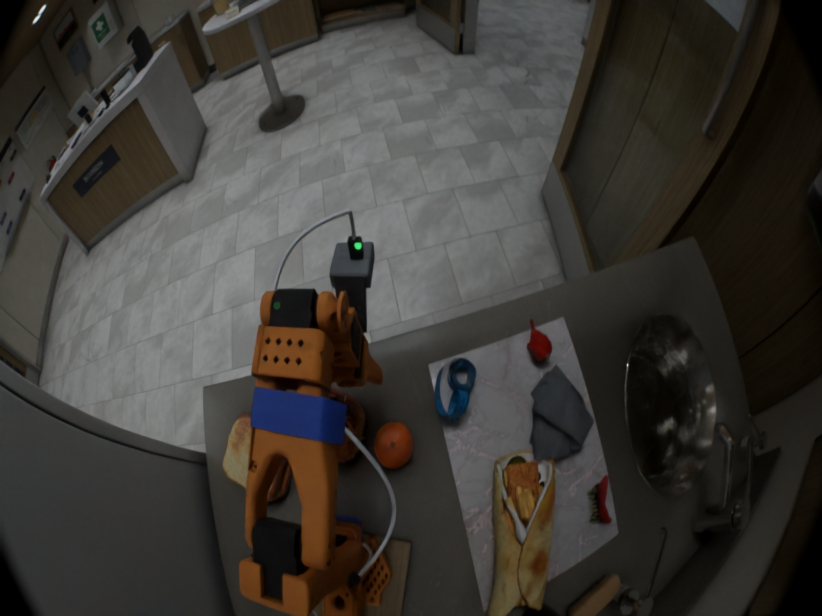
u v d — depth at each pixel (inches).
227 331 56.96
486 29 105.06
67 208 53.75
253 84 96.22
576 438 14.30
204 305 59.59
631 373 21.18
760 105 9.90
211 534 14.00
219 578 12.72
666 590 9.35
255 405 7.05
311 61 97.93
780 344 12.86
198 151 81.23
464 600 12.33
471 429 16.04
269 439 6.74
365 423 16.46
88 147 46.65
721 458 12.40
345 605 10.10
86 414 7.15
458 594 12.50
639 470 13.77
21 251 42.54
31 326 49.35
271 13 86.78
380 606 12.09
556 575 12.24
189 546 11.45
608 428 15.24
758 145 12.46
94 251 72.32
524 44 99.94
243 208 69.47
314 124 80.09
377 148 73.89
